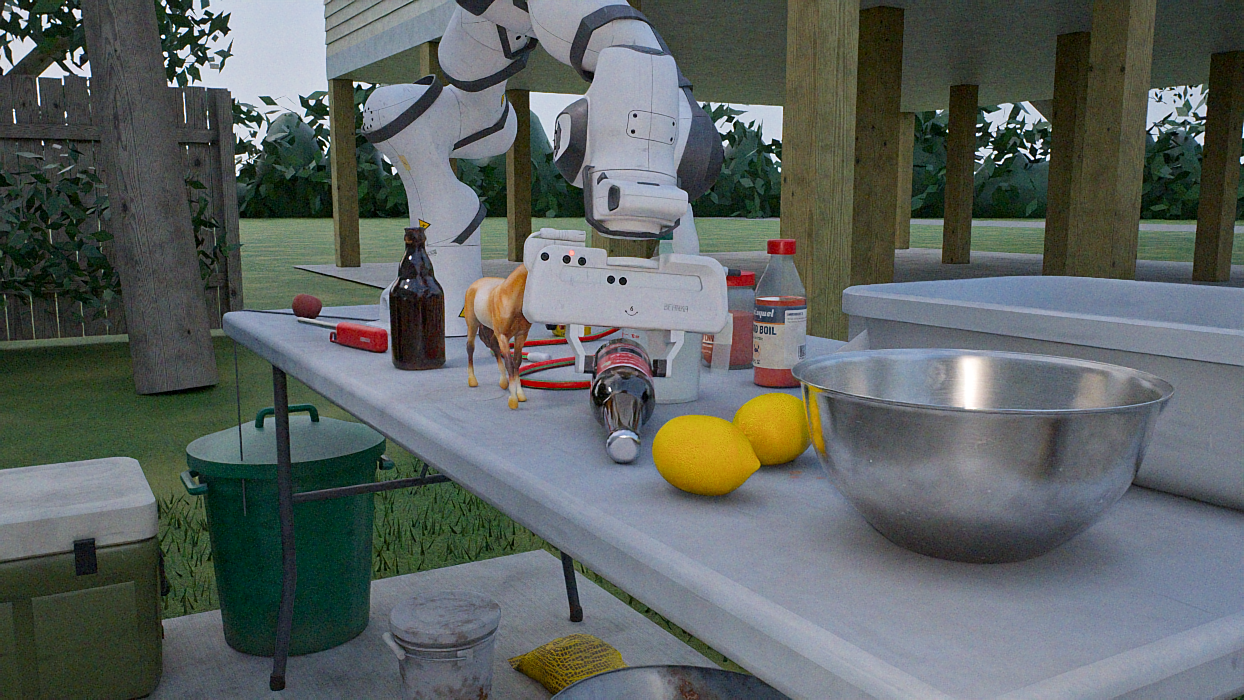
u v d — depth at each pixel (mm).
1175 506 722
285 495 1982
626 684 1500
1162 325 700
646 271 999
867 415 571
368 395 1159
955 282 1064
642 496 747
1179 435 724
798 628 523
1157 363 724
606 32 1181
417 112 1540
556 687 1981
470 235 1622
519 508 806
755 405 818
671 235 1476
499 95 1565
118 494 1972
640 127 973
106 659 1924
